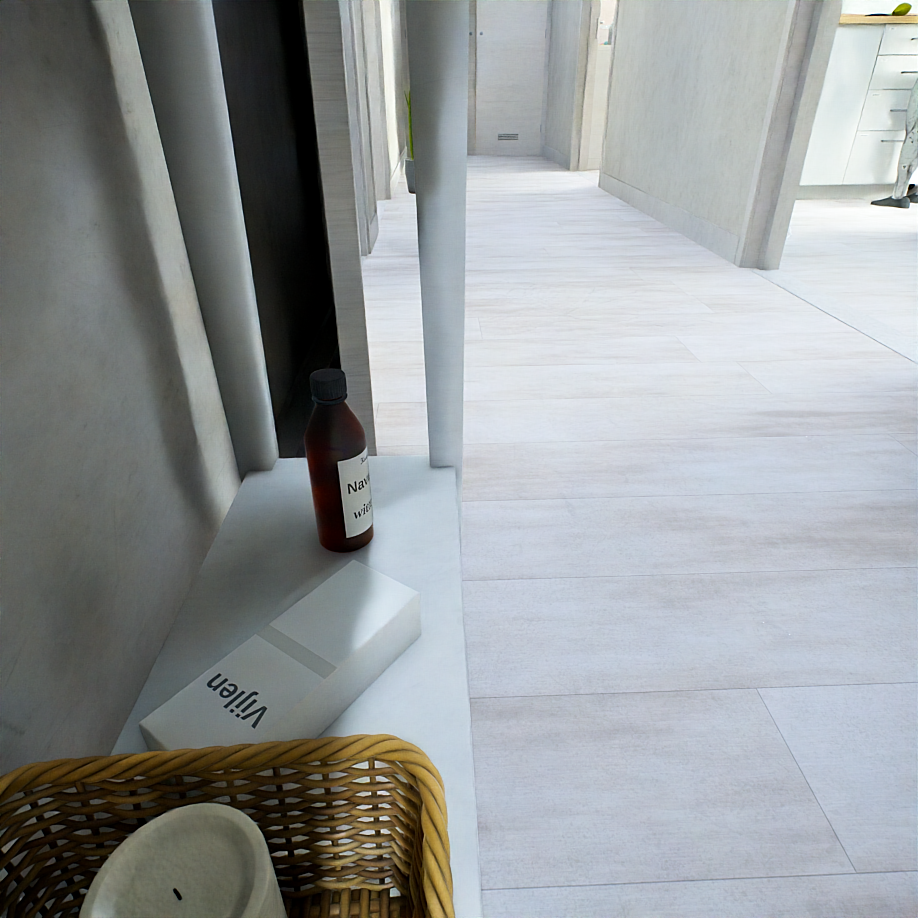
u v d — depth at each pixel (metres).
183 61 0.523
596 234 2.920
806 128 2.093
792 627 0.780
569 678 0.715
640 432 1.228
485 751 0.637
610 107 4.039
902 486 1.054
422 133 0.556
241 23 0.927
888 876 0.533
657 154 3.214
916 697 0.689
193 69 0.526
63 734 0.455
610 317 1.851
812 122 2.085
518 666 0.730
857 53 3.359
